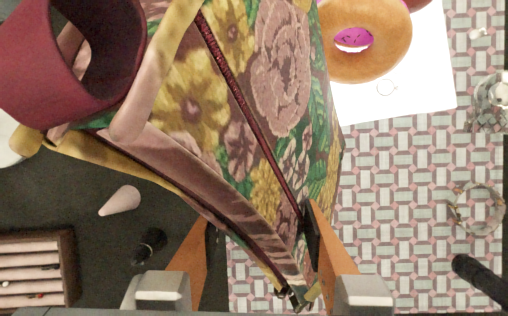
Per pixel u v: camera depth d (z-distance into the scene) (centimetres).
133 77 6.2
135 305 8.8
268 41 9.8
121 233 36.7
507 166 34.4
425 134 34.3
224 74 7.9
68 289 34.9
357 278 9.2
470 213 34.8
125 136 5.2
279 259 14.4
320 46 15.4
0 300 35.2
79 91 5.1
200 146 7.2
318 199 17.8
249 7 8.6
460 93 33.9
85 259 37.1
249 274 36.3
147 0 10.0
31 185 36.7
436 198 34.8
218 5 7.3
